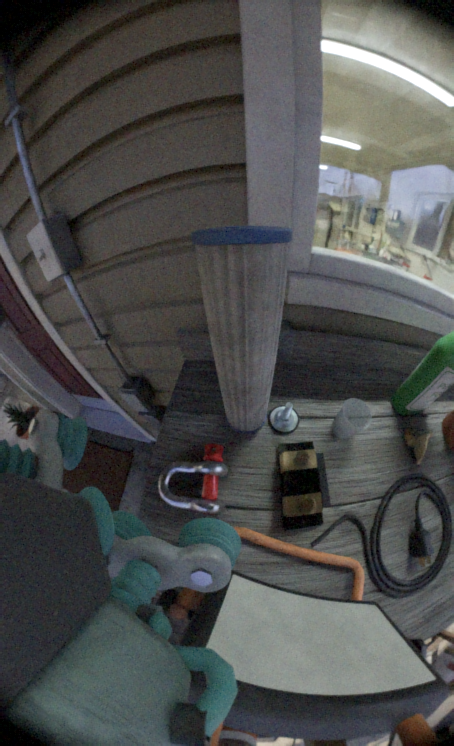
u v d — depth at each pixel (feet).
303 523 0.546
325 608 0.176
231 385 0.548
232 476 0.703
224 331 0.389
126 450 3.430
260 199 0.532
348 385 0.990
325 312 1.020
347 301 0.840
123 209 0.549
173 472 0.665
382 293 0.764
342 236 10.455
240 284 0.292
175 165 0.395
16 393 4.630
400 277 0.709
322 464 0.608
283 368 1.096
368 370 1.065
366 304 0.824
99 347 1.455
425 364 0.599
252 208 0.570
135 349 1.426
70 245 0.584
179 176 0.474
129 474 3.073
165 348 1.398
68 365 2.564
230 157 0.380
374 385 0.979
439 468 0.554
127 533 0.180
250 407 0.637
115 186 0.420
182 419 0.891
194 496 0.644
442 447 0.626
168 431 0.846
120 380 1.833
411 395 0.707
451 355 0.441
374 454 0.700
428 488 0.509
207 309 0.382
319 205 10.978
